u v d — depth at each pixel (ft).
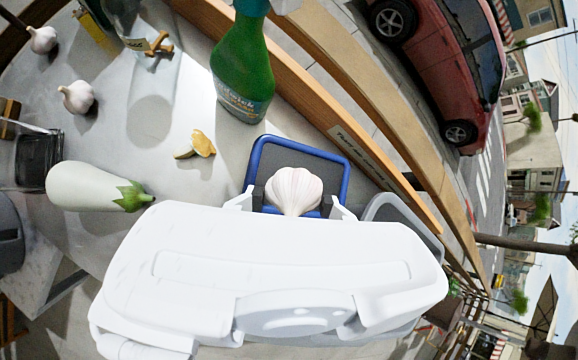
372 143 1.047
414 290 0.221
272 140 0.793
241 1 0.248
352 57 0.958
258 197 0.424
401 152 1.331
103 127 0.431
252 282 0.206
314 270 0.258
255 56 0.443
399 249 0.344
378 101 1.078
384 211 1.070
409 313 0.205
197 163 0.751
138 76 0.516
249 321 0.169
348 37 0.944
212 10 0.518
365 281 0.262
